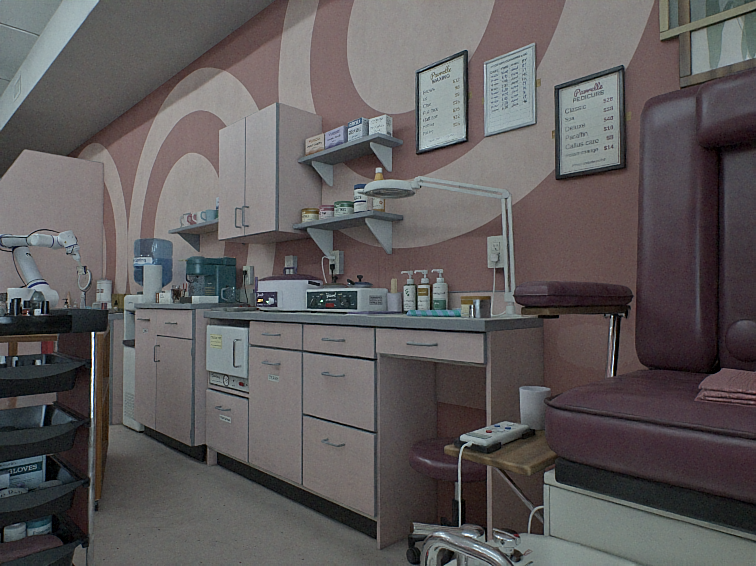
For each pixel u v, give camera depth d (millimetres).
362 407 1918
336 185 2607
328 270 2640
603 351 1642
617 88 1619
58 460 1613
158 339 3183
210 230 3470
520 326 1676
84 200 5112
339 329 2020
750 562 714
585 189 1694
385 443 1895
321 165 2572
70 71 3983
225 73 3461
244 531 2015
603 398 816
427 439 1889
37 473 1582
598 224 1661
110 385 3732
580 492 886
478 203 1993
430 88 2165
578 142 1705
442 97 2119
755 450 650
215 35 3444
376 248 2392
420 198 2205
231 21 3271
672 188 1142
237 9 3136
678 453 710
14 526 1473
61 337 1676
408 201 2254
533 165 1829
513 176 1886
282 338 2299
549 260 1779
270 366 2363
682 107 1155
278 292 2432
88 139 5661
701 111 1099
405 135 2274
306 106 2802
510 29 1906
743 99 1035
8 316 1305
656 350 1132
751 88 1028
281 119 2516
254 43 3202
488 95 1959
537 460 953
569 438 823
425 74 2187
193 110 3800
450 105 2088
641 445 745
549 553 837
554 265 1766
